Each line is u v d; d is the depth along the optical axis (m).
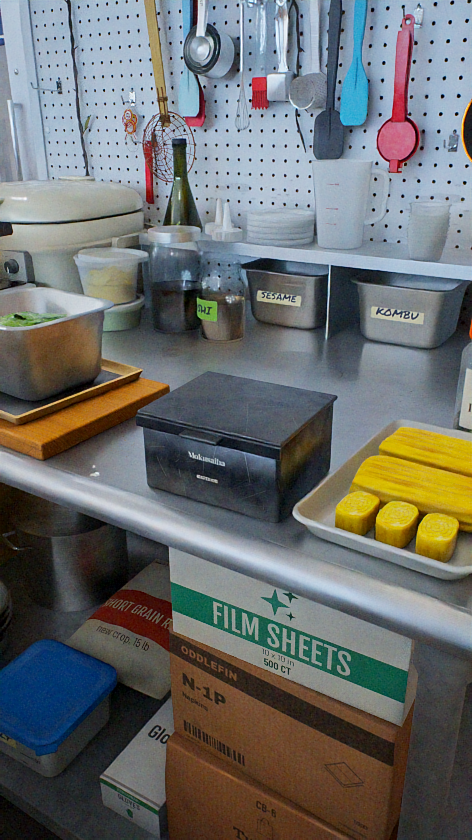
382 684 0.699
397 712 0.702
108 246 1.261
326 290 1.166
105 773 1.068
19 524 1.463
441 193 1.126
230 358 1.051
